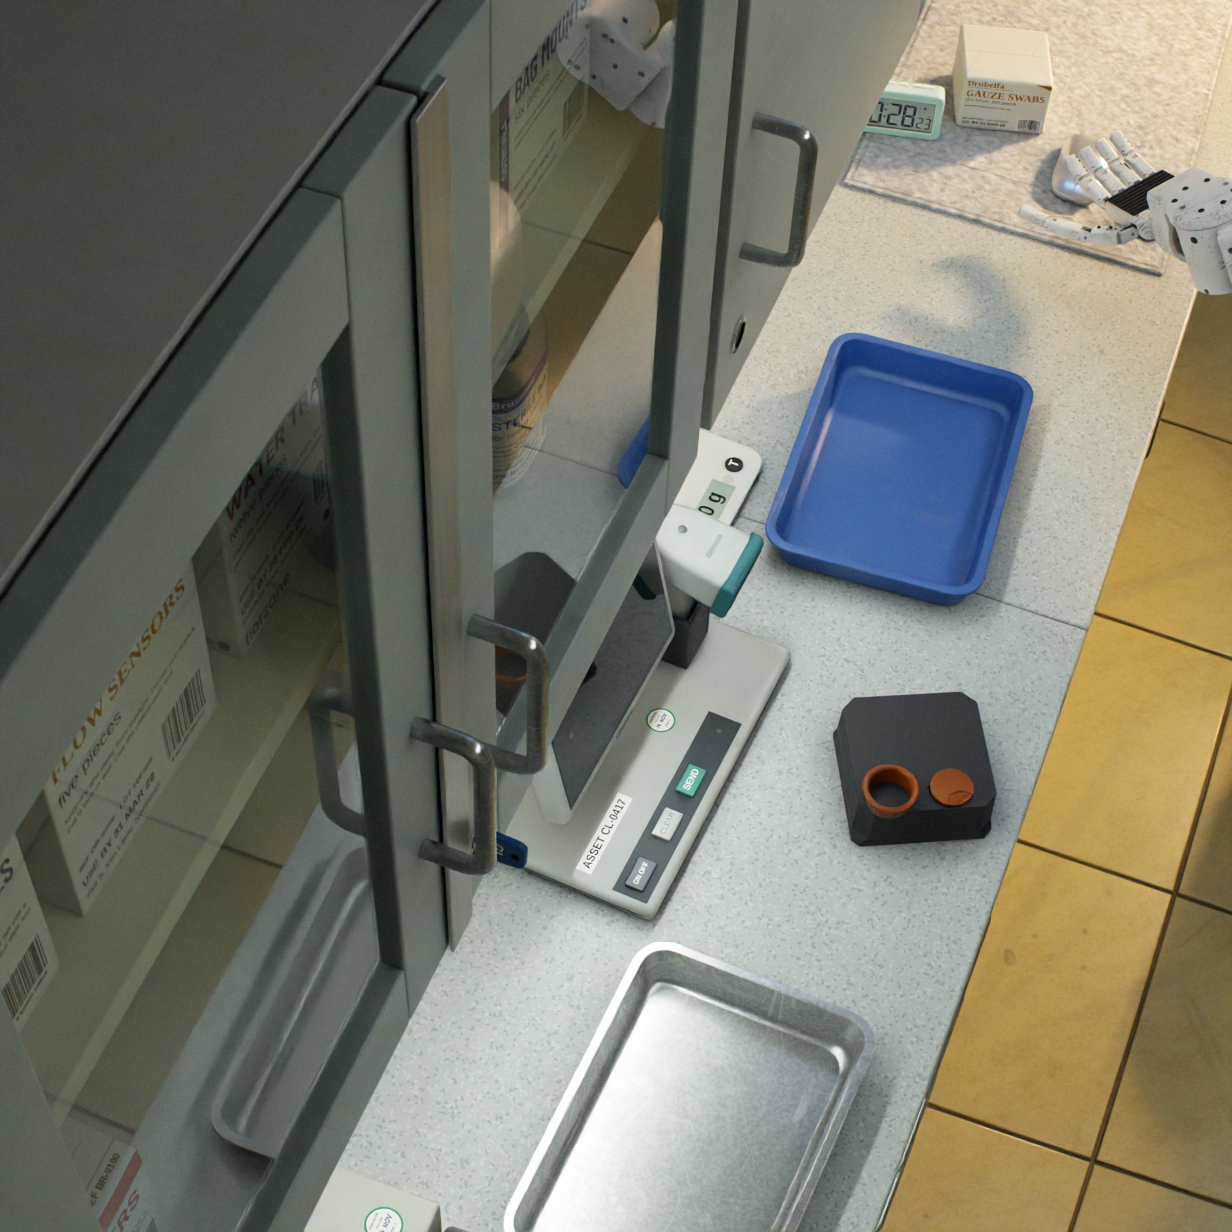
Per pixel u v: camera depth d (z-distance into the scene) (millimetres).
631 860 1935
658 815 1963
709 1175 1784
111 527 697
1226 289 2226
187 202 783
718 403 1554
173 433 721
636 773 1989
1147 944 2962
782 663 2069
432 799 1171
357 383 867
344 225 801
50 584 681
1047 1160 2769
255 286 761
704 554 1942
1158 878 3026
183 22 845
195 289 757
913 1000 1889
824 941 1920
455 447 997
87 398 725
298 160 798
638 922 1924
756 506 2207
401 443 940
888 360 2302
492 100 906
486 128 910
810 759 2032
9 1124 762
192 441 736
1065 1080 2838
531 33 924
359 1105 1229
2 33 839
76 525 696
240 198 785
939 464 2247
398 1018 1251
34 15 846
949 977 1903
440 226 882
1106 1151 2778
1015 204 2484
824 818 1995
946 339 2356
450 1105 1813
